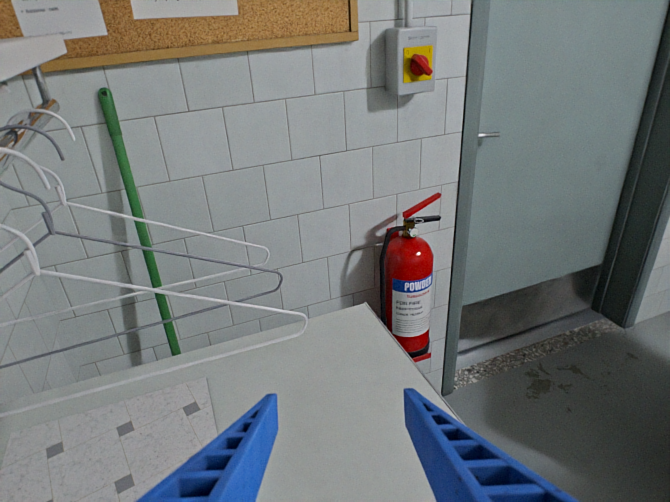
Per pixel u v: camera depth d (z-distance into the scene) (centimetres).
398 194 132.5
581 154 176.4
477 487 8.9
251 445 12.1
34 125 38.1
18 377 81.7
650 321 215.0
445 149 131.4
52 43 42.1
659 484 143.8
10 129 34.4
